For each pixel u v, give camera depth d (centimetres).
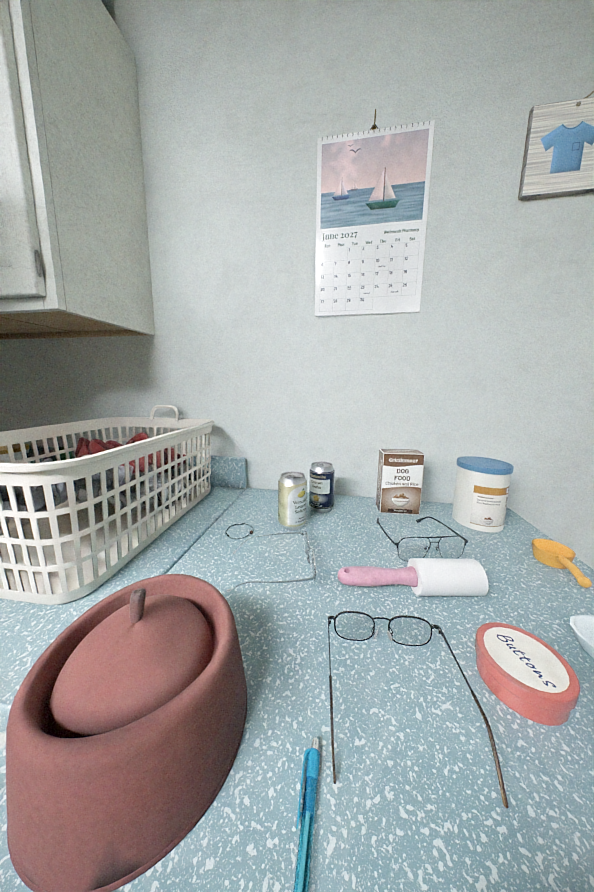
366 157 67.2
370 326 73.7
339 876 17.8
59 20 54.5
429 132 64.1
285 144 70.6
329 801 21.0
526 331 67.4
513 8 58.6
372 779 22.2
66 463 35.9
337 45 65.3
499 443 72.5
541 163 60.7
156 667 21.6
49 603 39.0
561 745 24.4
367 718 26.3
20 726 18.0
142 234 78.5
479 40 60.4
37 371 95.6
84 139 60.4
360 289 72.3
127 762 17.0
